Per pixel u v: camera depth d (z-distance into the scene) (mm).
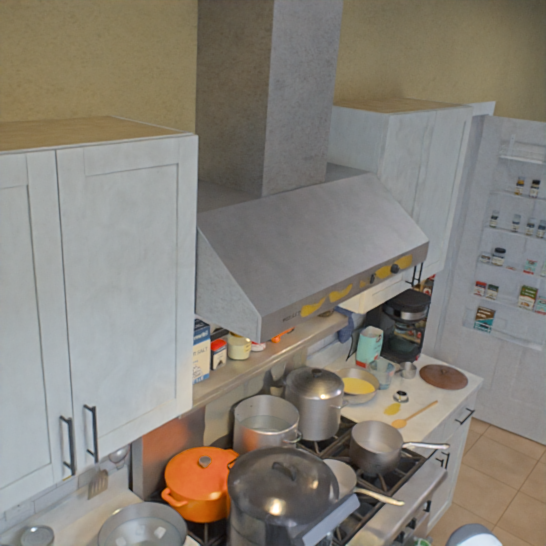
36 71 1422
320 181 1963
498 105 3776
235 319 1515
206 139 1839
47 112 1473
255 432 2111
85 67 1516
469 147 3771
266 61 1621
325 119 1884
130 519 1872
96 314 1361
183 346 1613
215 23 1703
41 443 1348
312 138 1860
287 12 1606
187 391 1683
